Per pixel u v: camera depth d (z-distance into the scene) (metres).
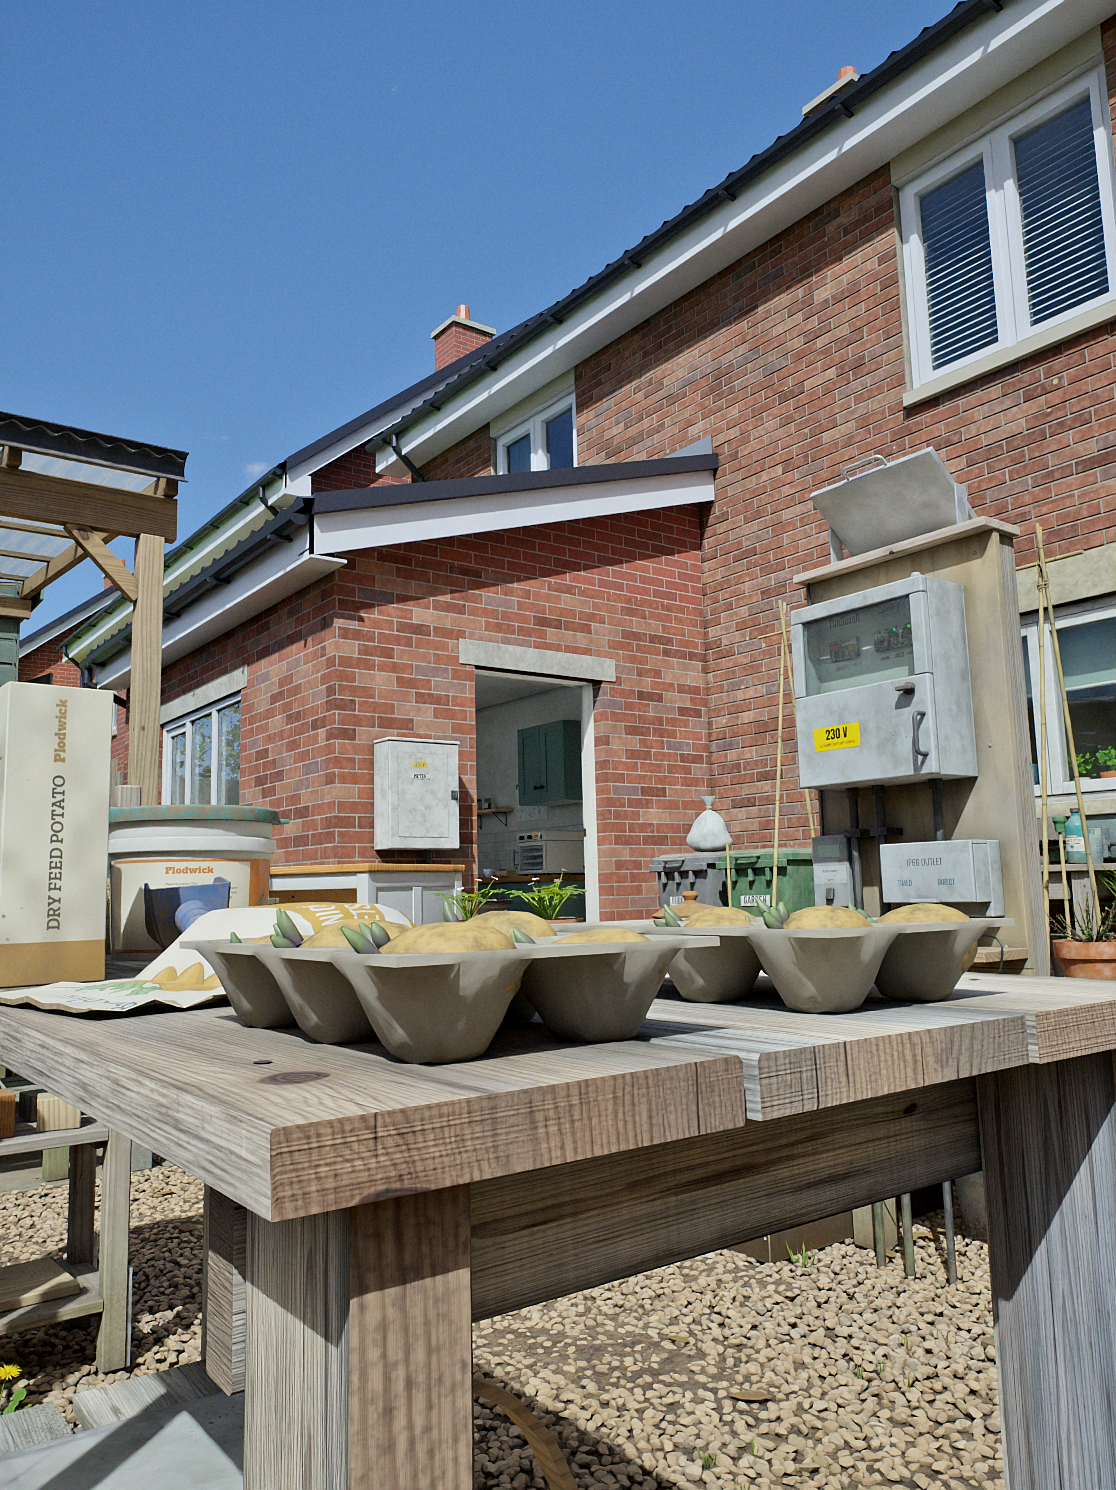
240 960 0.414
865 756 2.256
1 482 3.257
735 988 0.478
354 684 5.629
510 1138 0.277
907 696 2.183
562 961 0.352
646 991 0.361
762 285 6.966
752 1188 0.442
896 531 2.467
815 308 6.595
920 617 2.170
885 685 2.227
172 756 7.817
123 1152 1.904
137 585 3.464
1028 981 0.550
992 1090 0.529
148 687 3.427
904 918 0.472
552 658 6.412
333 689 5.563
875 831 2.335
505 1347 1.914
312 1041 0.387
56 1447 1.109
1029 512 5.394
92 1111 0.358
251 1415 0.306
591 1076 0.297
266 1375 0.300
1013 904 2.133
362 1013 0.370
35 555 4.860
